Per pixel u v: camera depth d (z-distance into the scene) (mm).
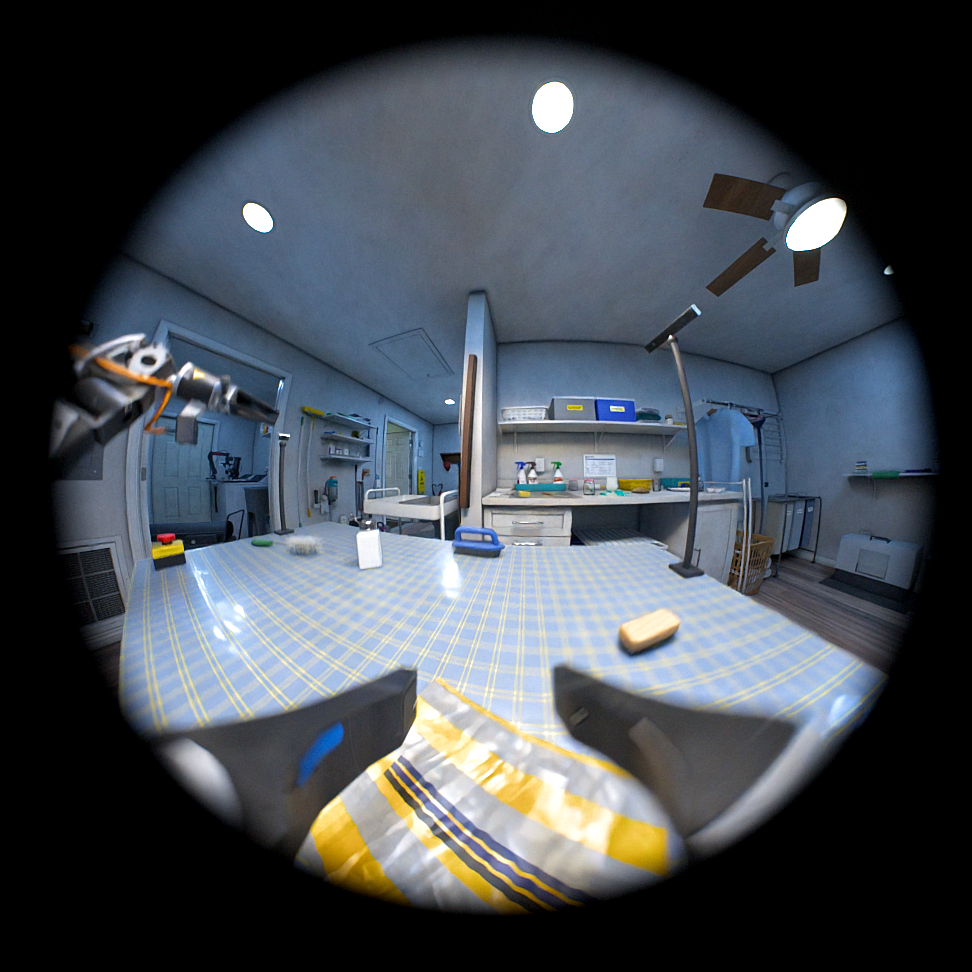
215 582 156
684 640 142
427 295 997
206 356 738
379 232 510
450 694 121
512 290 991
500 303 1112
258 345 829
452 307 1134
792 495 900
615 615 225
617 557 431
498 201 436
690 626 159
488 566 432
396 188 328
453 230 572
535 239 624
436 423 4352
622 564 388
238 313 589
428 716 95
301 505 1391
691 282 619
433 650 179
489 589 331
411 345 1530
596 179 289
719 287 457
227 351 613
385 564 403
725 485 911
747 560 642
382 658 153
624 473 1400
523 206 456
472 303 998
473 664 163
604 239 556
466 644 194
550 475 1504
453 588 330
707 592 211
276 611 167
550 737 80
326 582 280
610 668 138
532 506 946
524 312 1195
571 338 1456
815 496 642
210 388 112
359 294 868
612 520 1409
